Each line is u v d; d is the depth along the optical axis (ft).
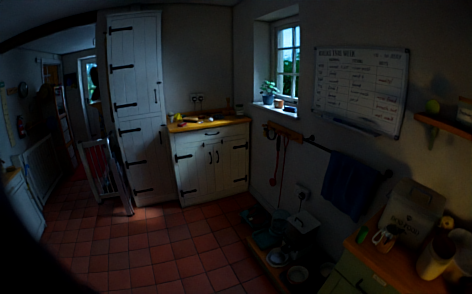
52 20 3.565
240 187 7.285
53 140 7.257
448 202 1.438
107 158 8.406
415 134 1.966
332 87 3.270
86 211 5.725
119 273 3.664
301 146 4.443
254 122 6.339
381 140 2.543
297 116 4.355
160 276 3.828
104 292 2.999
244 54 6.125
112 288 3.180
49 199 5.889
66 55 9.099
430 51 1.458
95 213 5.719
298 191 4.586
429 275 0.836
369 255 1.451
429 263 0.880
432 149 1.720
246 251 4.743
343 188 3.077
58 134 7.342
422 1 1.241
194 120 6.015
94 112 11.990
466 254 0.792
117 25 4.234
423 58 1.597
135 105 5.282
